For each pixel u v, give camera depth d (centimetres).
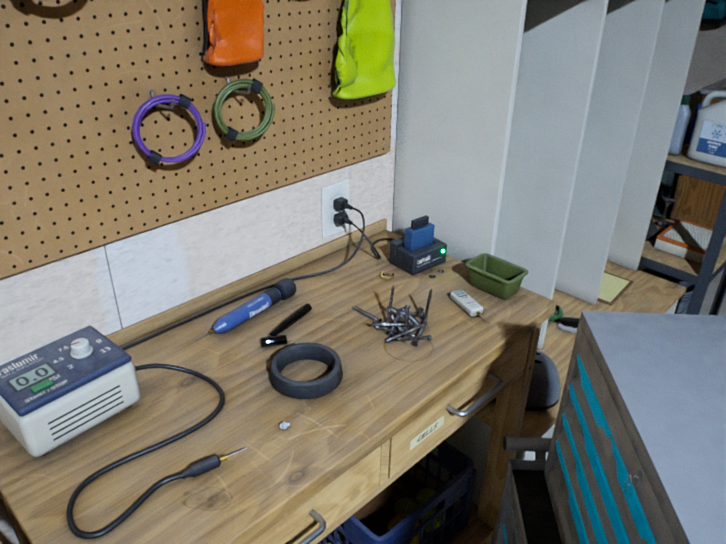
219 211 123.5
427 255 142.5
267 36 114.1
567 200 168.3
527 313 128.9
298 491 87.1
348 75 125.5
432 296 134.2
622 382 79.7
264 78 117.1
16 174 90.8
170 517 82.5
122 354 97.0
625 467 75.3
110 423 98.1
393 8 134.9
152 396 104.0
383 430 98.3
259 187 126.0
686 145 230.3
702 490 63.9
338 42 122.1
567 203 168.6
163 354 114.4
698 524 60.1
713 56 367.8
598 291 214.4
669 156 223.7
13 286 98.6
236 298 131.1
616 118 188.2
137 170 105.0
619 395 78.1
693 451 68.9
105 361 95.3
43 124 91.0
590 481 87.8
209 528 81.1
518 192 178.7
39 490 85.8
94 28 91.3
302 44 120.6
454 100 137.8
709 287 318.6
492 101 130.9
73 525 79.9
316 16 120.6
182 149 109.9
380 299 132.8
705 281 224.8
